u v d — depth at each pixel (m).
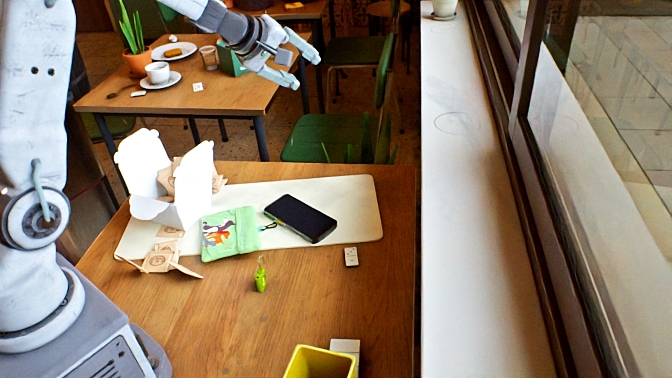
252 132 2.877
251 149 2.721
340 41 2.750
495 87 1.065
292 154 1.818
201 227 1.045
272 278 0.917
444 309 0.616
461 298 0.628
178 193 0.954
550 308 0.578
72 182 1.778
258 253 0.974
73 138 1.736
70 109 1.697
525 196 0.752
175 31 4.090
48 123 0.527
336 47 2.676
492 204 0.777
